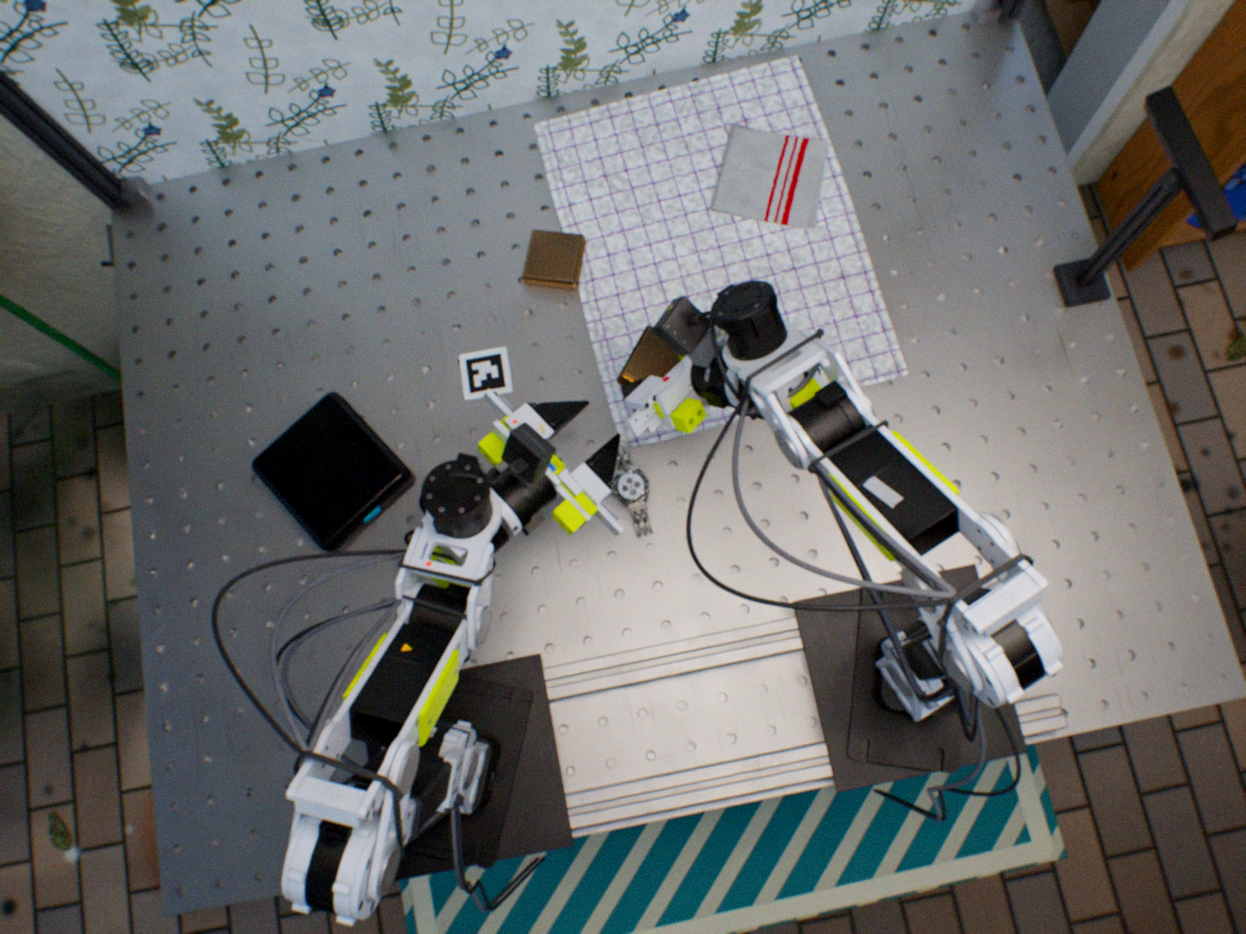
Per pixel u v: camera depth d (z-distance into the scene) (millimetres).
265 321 1340
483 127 1391
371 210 1370
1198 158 978
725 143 1358
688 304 934
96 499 2131
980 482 1230
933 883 1846
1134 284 2106
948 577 1159
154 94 1228
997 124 1345
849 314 1289
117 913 1925
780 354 875
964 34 1381
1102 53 1831
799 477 1245
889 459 801
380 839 747
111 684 2033
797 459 845
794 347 852
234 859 1176
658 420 999
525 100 1392
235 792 1195
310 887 737
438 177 1376
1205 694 1155
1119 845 1847
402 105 1349
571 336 1312
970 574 1158
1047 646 737
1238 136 1659
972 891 1844
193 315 1349
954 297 1290
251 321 1341
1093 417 1253
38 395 2137
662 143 1364
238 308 1360
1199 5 1592
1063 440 1236
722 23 1315
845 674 1140
